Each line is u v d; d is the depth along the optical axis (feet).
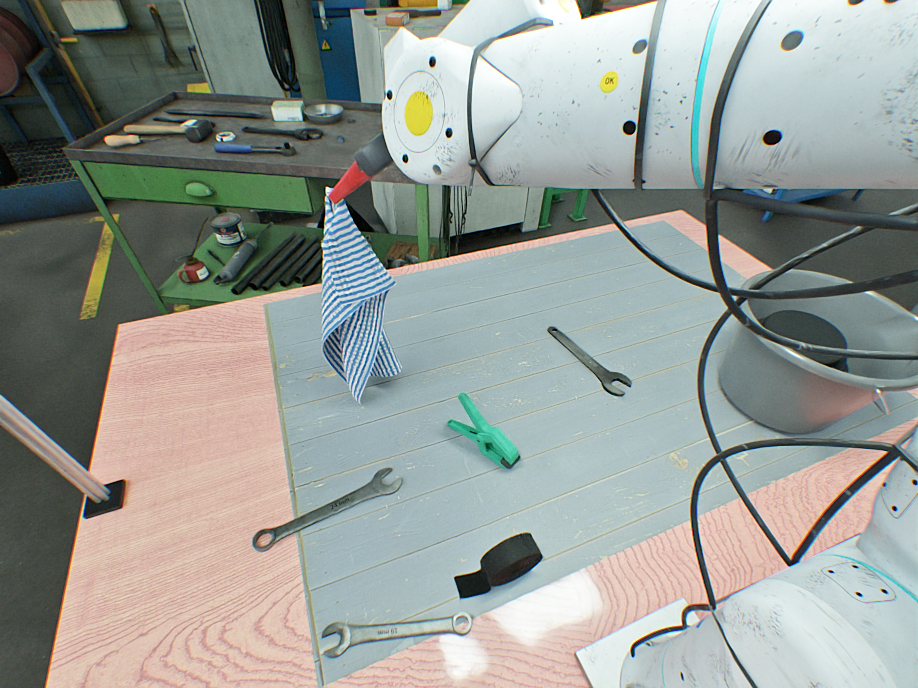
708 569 2.514
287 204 4.673
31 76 9.008
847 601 1.104
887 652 1.020
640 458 3.011
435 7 7.815
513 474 2.904
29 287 8.104
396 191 8.039
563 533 2.637
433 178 1.119
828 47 0.623
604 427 3.185
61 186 9.563
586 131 0.878
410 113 1.090
